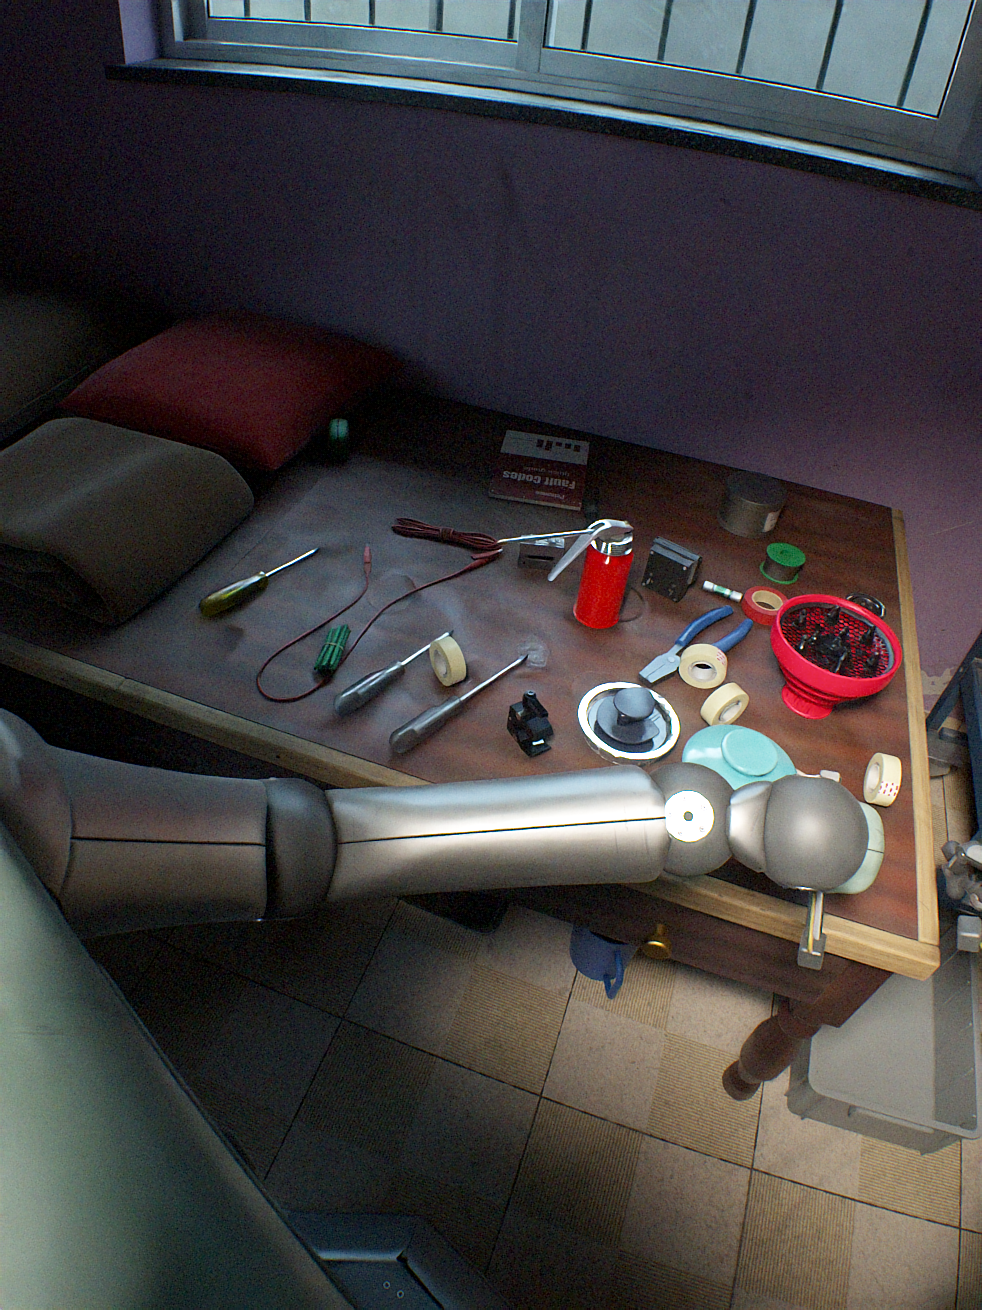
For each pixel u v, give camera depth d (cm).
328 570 108.4
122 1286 8.9
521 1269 92.1
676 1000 120.1
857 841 48.3
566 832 50.2
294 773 92.5
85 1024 11.9
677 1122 106.7
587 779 52.3
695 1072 112.1
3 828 15.5
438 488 125.8
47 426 116.6
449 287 136.1
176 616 99.3
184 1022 111.5
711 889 76.7
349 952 121.9
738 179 111.2
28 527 94.5
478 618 103.5
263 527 114.5
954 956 119.8
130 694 89.2
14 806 27.2
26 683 101.6
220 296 151.9
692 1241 95.5
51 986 12.2
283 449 117.7
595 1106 107.8
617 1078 110.9
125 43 126.1
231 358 125.2
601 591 99.7
